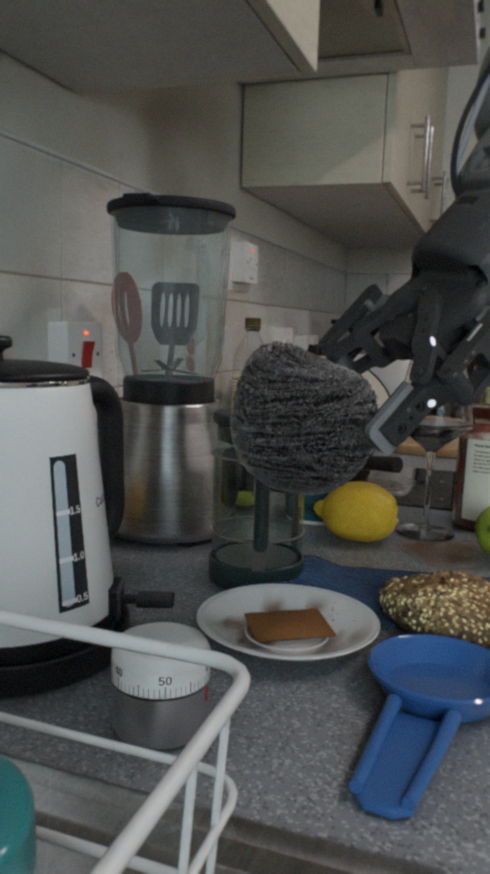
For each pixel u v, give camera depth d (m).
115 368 1.094
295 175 1.493
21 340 0.870
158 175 1.185
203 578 0.723
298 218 1.950
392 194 1.564
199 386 0.822
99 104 0.998
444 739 0.422
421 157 1.891
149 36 0.738
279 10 0.686
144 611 0.636
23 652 0.489
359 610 0.606
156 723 0.422
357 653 0.566
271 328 1.838
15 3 0.668
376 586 0.708
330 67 1.373
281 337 1.847
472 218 0.421
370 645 0.581
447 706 0.453
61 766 0.410
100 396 0.614
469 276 0.421
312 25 0.800
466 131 0.465
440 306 0.420
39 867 0.338
